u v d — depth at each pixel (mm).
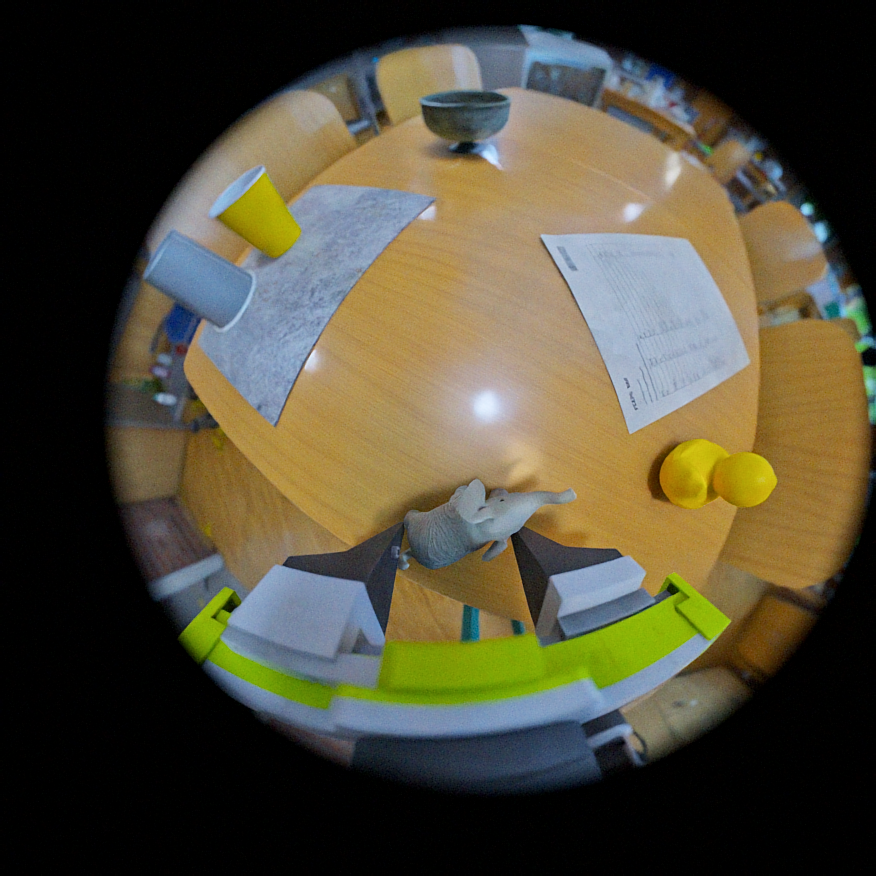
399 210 174
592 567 65
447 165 190
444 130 144
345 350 157
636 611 51
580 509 156
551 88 376
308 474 145
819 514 83
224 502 740
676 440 168
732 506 166
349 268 163
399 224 171
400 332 161
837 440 86
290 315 155
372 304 163
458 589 143
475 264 172
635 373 170
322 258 163
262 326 151
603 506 157
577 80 339
